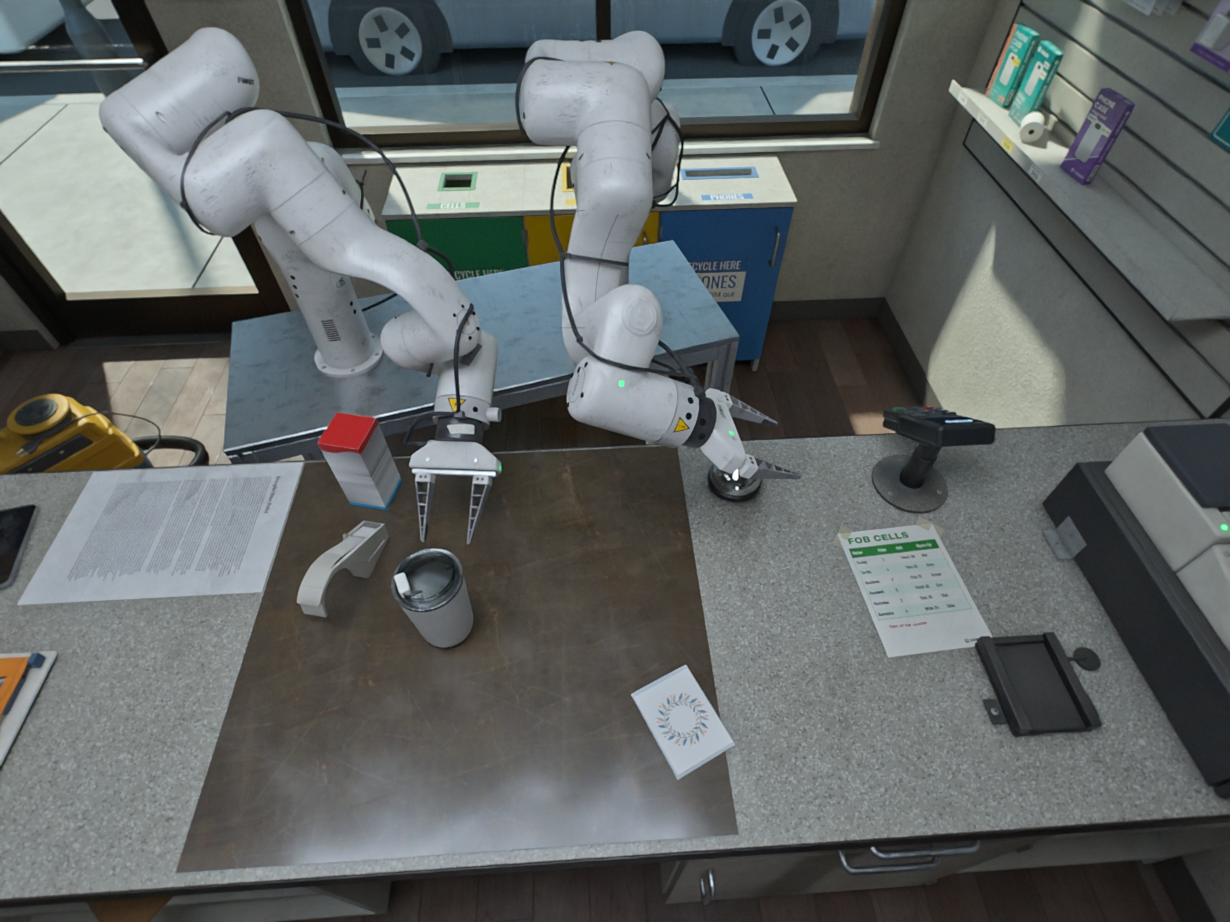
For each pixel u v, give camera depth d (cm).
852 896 145.6
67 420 190.9
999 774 76.6
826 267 256.2
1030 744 78.7
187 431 235.7
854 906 144.4
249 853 71.4
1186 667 77.4
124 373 255.4
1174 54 133.6
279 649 86.4
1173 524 81.3
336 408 113.9
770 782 76.1
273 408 113.9
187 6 178.6
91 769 77.1
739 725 80.2
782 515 100.2
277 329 127.7
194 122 70.4
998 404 197.8
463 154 212.3
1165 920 142.7
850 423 237.6
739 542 97.1
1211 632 76.7
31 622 89.1
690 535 97.7
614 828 72.9
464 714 81.0
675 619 89.1
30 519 99.0
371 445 93.2
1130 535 85.4
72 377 254.0
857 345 265.3
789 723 80.3
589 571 93.8
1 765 77.4
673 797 74.9
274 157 68.0
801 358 260.3
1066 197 142.7
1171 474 81.3
